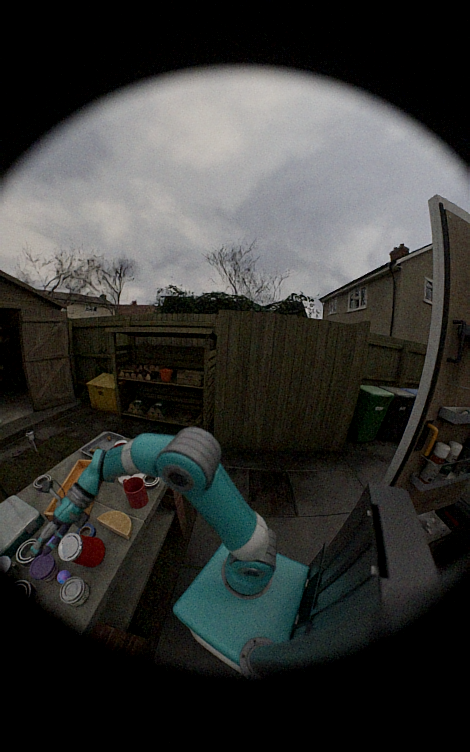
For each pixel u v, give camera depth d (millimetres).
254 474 1671
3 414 1623
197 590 253
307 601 208
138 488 544
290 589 260
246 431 1987
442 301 357
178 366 2779
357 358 1712
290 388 1840
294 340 1728
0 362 2582
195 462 203
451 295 336
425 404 428
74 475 508
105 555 289
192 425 2396
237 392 1888
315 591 207
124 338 2776
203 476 201
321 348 1724
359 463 1775
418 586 70
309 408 1875
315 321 1669
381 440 2246
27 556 182
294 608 214
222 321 1737
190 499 215
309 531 1006
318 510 1196
